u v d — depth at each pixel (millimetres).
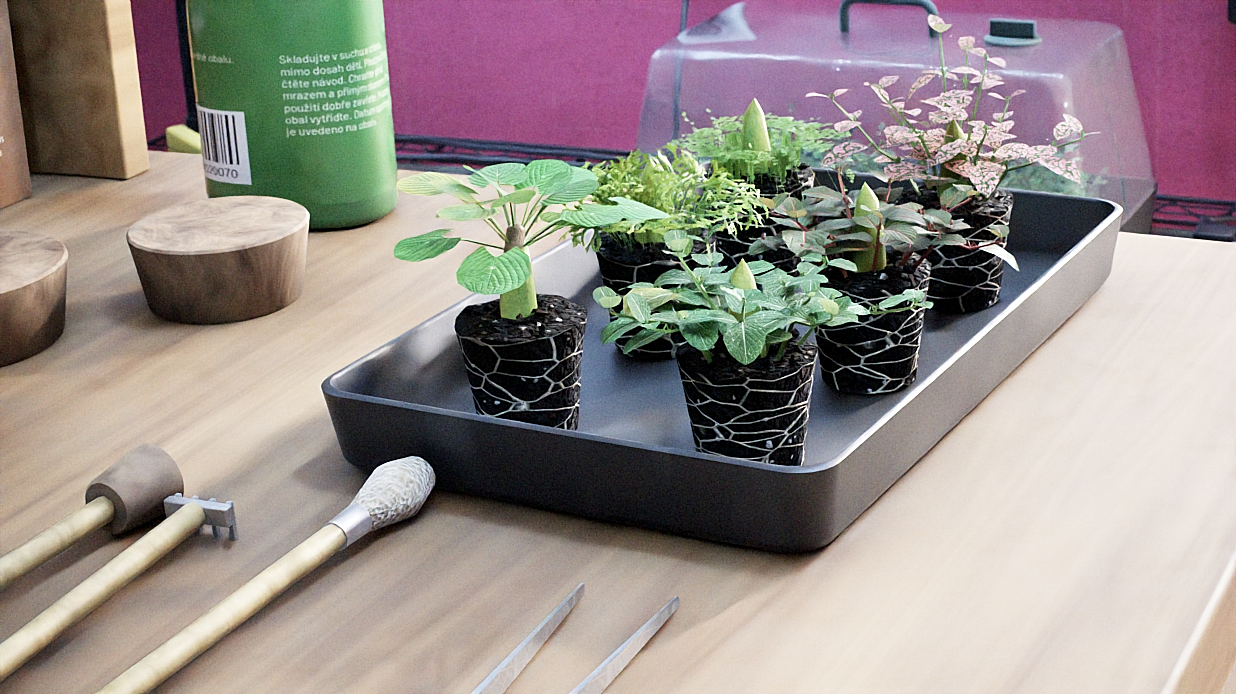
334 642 612
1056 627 596
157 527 657
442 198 984
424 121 2247
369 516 661
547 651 601
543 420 715
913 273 729
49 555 651
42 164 1060
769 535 640
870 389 742
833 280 737
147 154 1052
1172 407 727
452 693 583
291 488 708
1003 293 825
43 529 689
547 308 719
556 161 724
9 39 1001
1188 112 1913
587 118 2167
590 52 2142
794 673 582
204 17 930
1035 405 735
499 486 682
